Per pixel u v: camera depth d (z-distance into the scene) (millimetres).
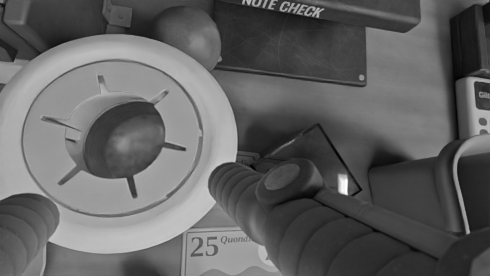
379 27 274
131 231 147
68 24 210
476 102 364
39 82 149
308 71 330
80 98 151
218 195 81
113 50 160
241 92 318
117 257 266
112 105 209
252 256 294
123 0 303
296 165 60
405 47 381
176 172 156
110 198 146
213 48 257
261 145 314
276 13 332
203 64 258
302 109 332
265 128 318
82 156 198
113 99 200
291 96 331
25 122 143
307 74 329
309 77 330
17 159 142
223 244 289
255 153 310
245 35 318
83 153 199
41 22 175
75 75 152
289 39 331
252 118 316
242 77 321
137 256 270
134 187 244
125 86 157
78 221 143
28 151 141
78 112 179
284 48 327
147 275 269
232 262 288
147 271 270
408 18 262
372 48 368
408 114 366
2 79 240
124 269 265
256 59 317
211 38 252
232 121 176
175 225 156
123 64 158
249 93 320
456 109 385
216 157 163
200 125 170
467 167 301
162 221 151
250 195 64
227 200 73
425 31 393
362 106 352
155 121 257
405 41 382
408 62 378
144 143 252
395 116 361
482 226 291
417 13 264
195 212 160
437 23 400
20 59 212
